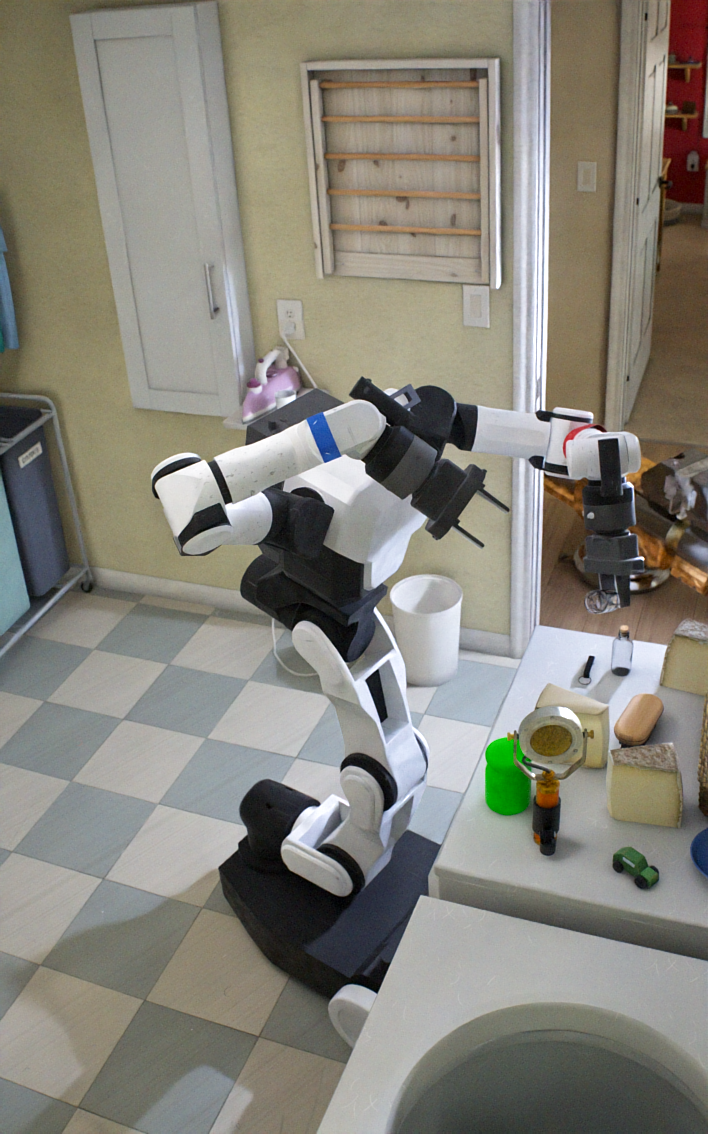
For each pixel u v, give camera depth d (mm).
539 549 3466
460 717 3405
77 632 3930
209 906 2809
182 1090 2353
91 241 3412
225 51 2937
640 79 4192
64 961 2675
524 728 1590
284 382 3297
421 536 3542
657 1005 1437
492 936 1558
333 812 2640
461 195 2881
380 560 1995
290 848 2542
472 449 2107
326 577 1991
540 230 2904
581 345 4809
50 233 3451
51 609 4071
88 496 3980
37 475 3765
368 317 3208
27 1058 2437
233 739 3378
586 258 4598
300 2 2795
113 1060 2425
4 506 3613
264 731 3403
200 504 1513
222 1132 2261
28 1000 2577
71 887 2887
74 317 3589
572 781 1829
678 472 3534
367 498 1857
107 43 2909
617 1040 1458
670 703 1985
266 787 2668
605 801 1783
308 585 2051
